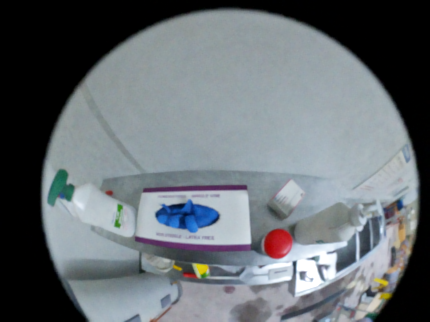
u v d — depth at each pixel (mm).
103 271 503
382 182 256
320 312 889
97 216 128
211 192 228
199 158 284
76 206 76
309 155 247
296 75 85
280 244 196
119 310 236
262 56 68
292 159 272
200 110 161
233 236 198
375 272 855
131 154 238
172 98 130
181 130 198
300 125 173
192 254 243
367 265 1052
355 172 266
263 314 1038
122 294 381
